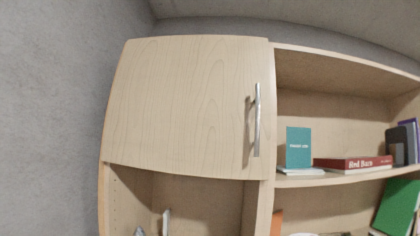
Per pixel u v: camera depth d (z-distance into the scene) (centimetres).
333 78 56.0
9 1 11.7
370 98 69.2
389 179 53.5
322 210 58.9
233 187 63.8
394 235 34.9
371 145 63.9
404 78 41.9
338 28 78.2
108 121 38.3
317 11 70.3
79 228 35.1
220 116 37.4
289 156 51.3
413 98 48.3
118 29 55.4
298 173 44.4
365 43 79.1
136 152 36.2
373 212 55.4
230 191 63.5
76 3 31.5
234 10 80.3
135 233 38.2
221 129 36.7
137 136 37.1
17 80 19.3
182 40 42.7
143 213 54.5
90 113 46.4
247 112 37.3
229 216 61.0
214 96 38.5
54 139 31.4
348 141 65.4
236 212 61.3
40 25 22.3
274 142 37.6
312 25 81.7
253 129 36.4
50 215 25.6
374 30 68.9
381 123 66.1
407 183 41.5
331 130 67.1
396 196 44.7
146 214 56.9
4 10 11.4
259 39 41.8
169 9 80.3
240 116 37.2
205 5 77.7
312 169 46.0
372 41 78.4
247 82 39.0
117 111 38.8
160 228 60.3
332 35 80.5
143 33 76.0
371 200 57.2
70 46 34.1
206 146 36.0
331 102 70.1
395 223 37.9
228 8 79.1
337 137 66.2
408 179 41.8
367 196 58.0
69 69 35.4
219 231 59.5
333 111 69.1
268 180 35.6
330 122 68.0
